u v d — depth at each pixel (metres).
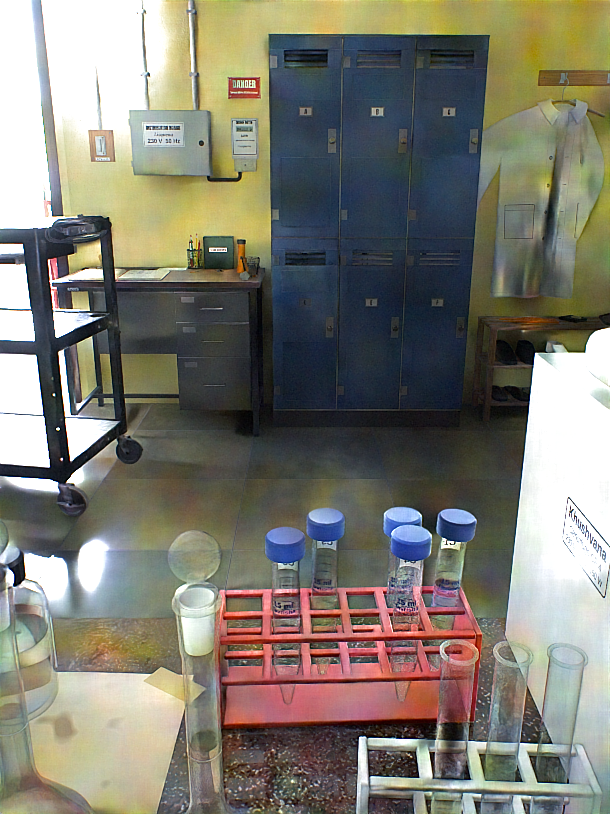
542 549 0.438
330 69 3.079
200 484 2.974
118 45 3.448
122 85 3.504
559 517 0.409
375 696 0.472
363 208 3.259
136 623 0.554
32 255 2.372
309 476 3.056
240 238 3.739
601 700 0.351
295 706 0.463
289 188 3.229
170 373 3.966
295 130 3.155
